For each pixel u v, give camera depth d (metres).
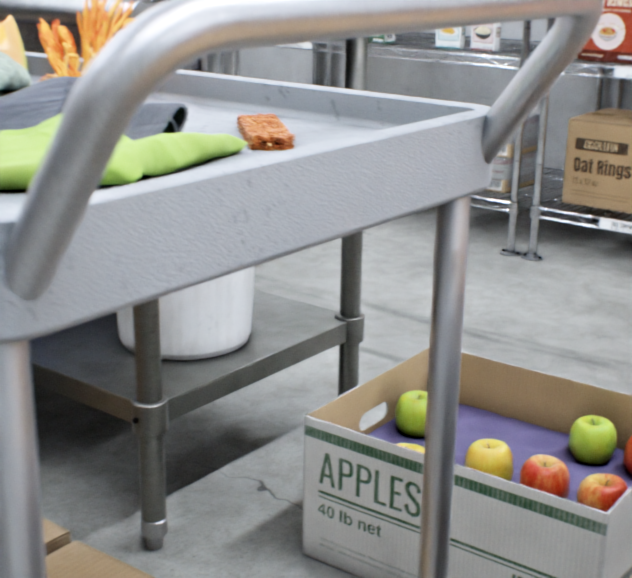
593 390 1.819
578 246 3.574
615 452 1.803
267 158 0.599
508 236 3.465
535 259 3.408
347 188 0.651
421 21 0.524
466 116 0.750
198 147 0.692
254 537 1.816
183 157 0.677
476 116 0.755
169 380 1.790
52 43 0.928
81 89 0.411
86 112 0.412
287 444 2.151
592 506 1.554
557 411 1.870
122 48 0.402
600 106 3.773
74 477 2.009
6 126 0.744
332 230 0.647
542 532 1.477
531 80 0.732
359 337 2.089
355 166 0.652
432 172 0.723
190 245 0.553
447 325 0.827
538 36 3.897
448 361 0.836
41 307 0.485
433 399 0.850
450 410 0.850
